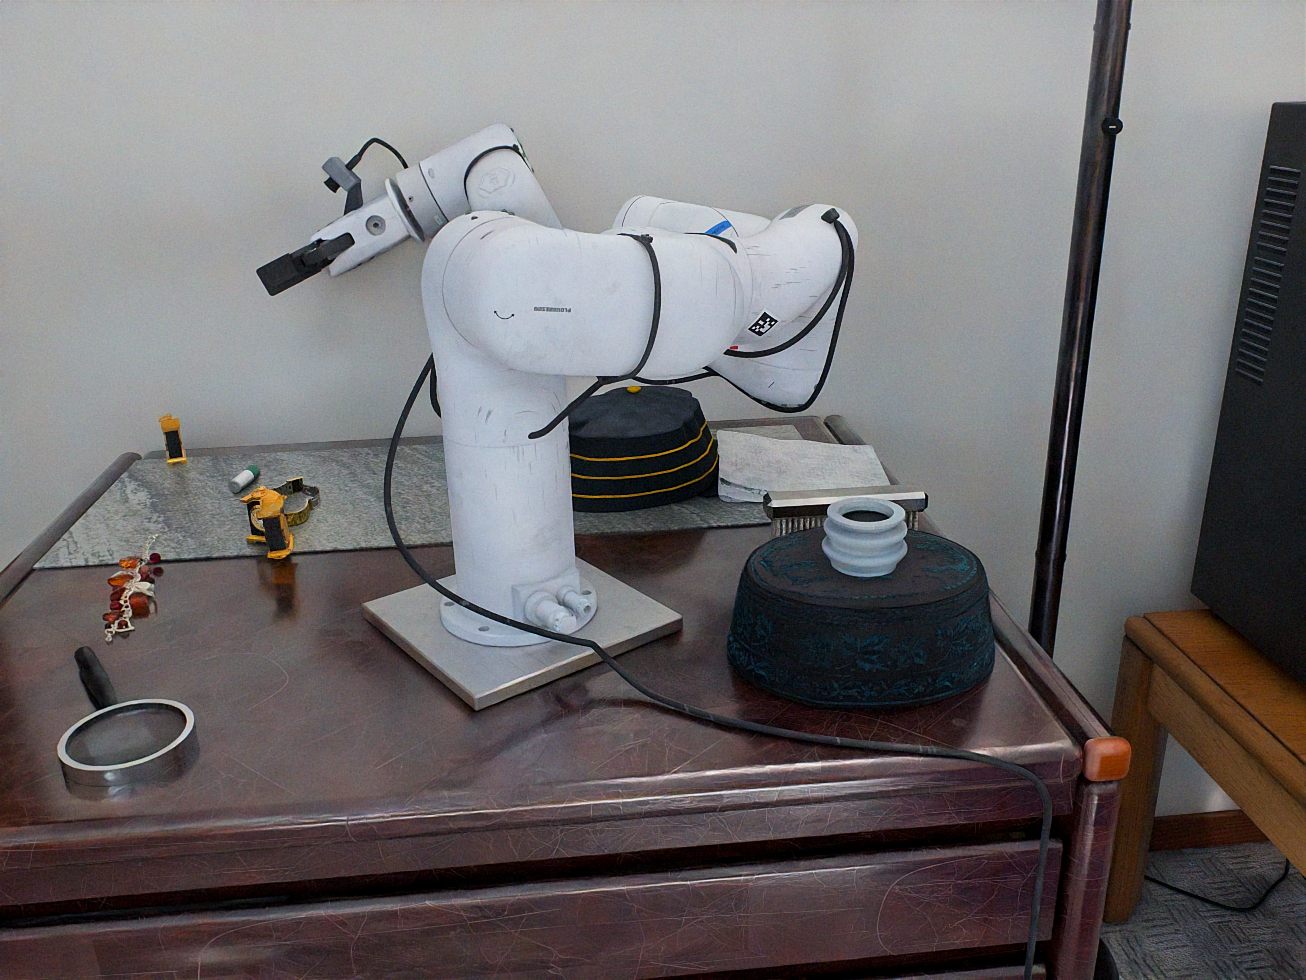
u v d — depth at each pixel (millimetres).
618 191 1340
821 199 1368
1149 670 1483
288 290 1343
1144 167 1394
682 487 1148
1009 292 1435
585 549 1056
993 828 800
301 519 1113
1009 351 1464
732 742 757
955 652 797
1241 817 1772
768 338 972
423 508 1154
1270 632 1369
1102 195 1176
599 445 1129
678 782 722
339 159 1218
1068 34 1327
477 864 740
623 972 785
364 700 817
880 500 831
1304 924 1629
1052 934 821
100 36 1225
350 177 1198
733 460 1206
